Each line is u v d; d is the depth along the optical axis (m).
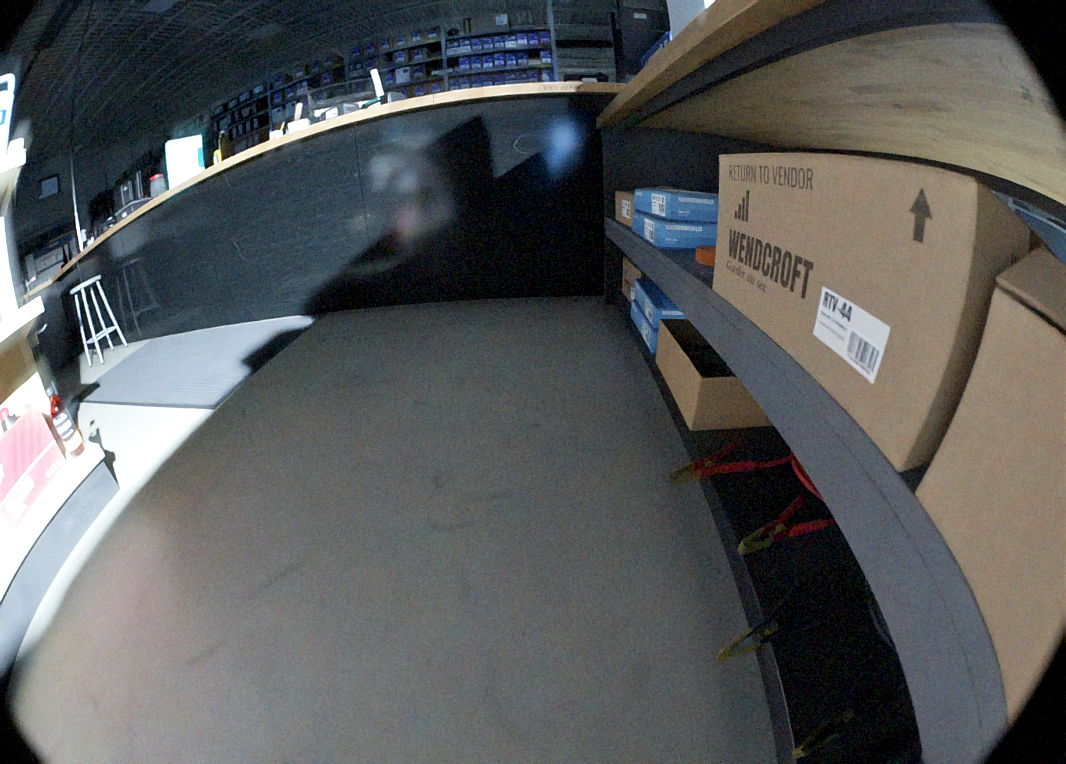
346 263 1.707
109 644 0.287
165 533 0.572
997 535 0.060
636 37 1.268
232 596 0.476
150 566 0.485
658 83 0.593
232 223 1.604
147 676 0.277
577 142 1.376
